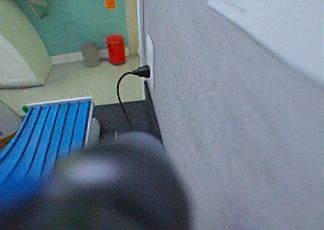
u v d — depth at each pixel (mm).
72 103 462
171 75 249
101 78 2253
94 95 2017
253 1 73
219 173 137
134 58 2634
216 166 141
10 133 485
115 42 2212
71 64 2483
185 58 181
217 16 107
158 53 325
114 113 596
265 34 70
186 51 175
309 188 62
